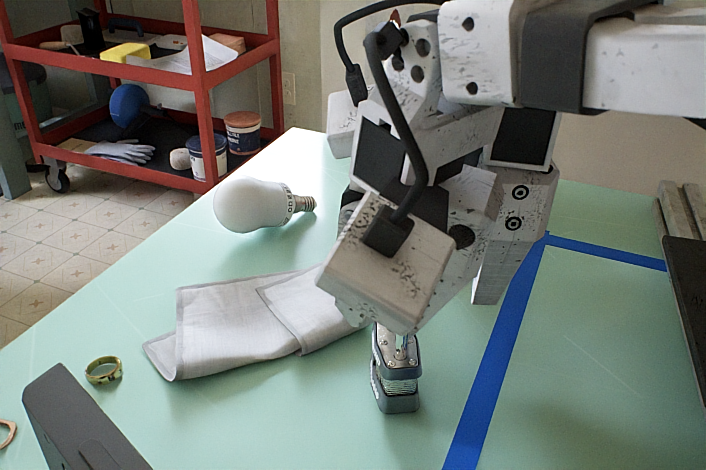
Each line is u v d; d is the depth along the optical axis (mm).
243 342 384
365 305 202
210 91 2317
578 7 183
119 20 2087
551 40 181
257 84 2219
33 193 2238
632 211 537
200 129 1777
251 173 587
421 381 367
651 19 189
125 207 2165
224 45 1921
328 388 362
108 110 2401
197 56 1654
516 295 436
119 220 2093
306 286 431
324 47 782
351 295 202
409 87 229
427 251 208
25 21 2515
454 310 422
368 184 258
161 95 2422
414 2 259
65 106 2668
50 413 267
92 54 1976
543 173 300
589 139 707
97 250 1943
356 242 203
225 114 2343
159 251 477
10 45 1913
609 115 685
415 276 203
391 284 199
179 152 2024
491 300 364
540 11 185
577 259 475
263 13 2068
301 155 620
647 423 343
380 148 243
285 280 440
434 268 206
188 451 324
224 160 1966
